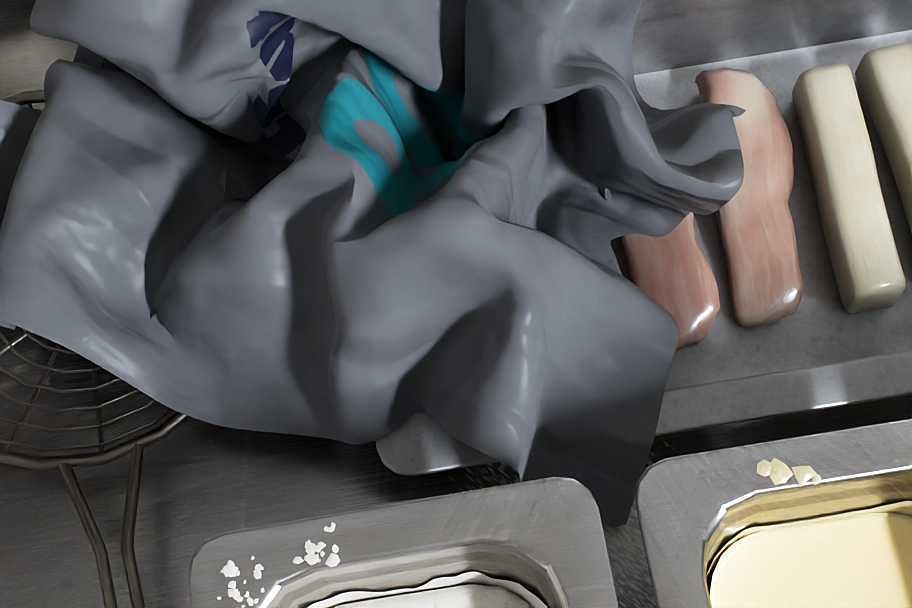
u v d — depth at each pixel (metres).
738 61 0.538
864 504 0.413
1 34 0.544
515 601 0.408
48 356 0.505
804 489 0.390
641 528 0.386
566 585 0.380
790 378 0.461
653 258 0.504
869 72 0.519
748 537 0.418
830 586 0.414
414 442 0.454
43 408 0.487
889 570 0.416
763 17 0.524
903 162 0.507
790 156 0.516
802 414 0.499
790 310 0.503
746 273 0.504
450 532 0.385
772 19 0.526
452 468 0.453
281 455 0.494
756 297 0.502
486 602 0.411
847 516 0.420
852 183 0.501
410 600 0.411
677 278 0.501
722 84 0.519
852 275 0.492
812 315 0.509
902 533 0.419
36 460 0.470
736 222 0.508
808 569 0.416
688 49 0.531
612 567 0.482
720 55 0.535
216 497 0.489
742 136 0.515
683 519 0.386
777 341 0.506
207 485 0.490
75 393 0.501
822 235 0.518
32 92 0.496
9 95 0.536
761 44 0.535
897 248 0.516
